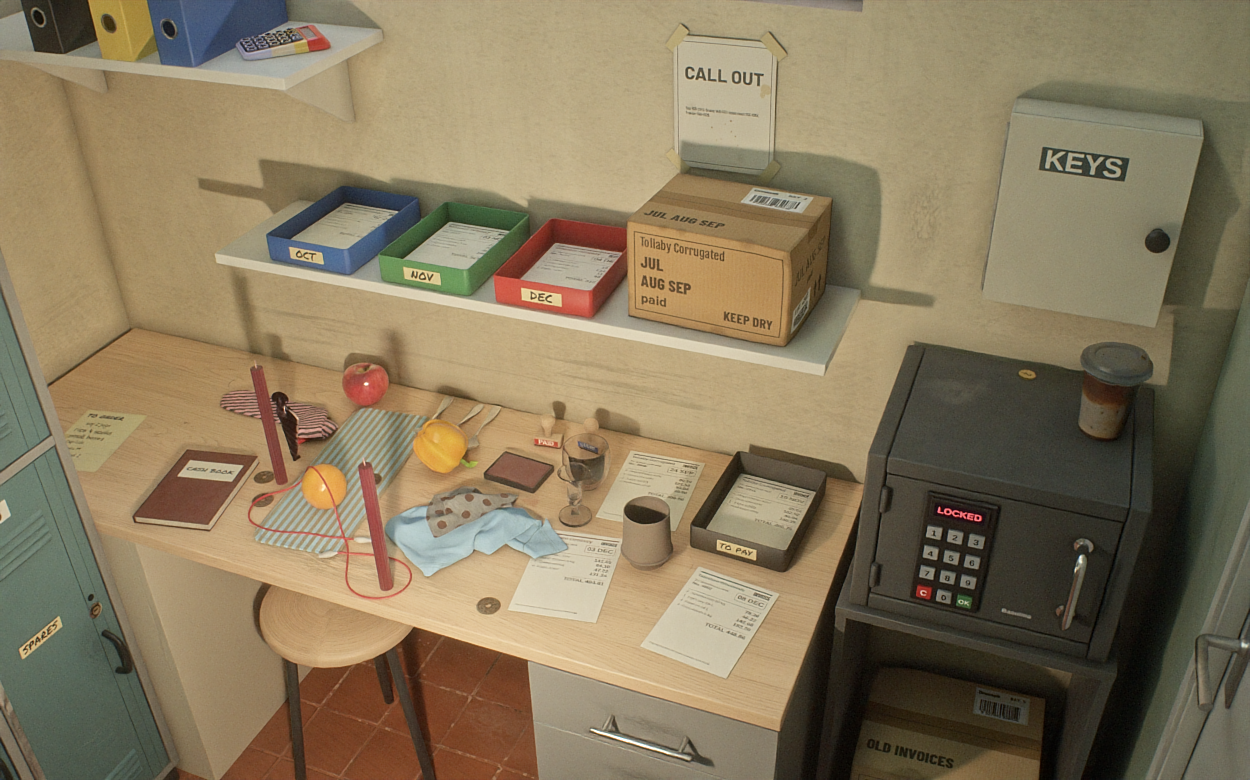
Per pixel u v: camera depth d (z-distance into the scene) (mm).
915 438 1703
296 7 2049
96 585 2111
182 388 2441
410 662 2773
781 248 1691
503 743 2562
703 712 1753
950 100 1709
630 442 2254
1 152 2248
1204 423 1822
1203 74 1556
